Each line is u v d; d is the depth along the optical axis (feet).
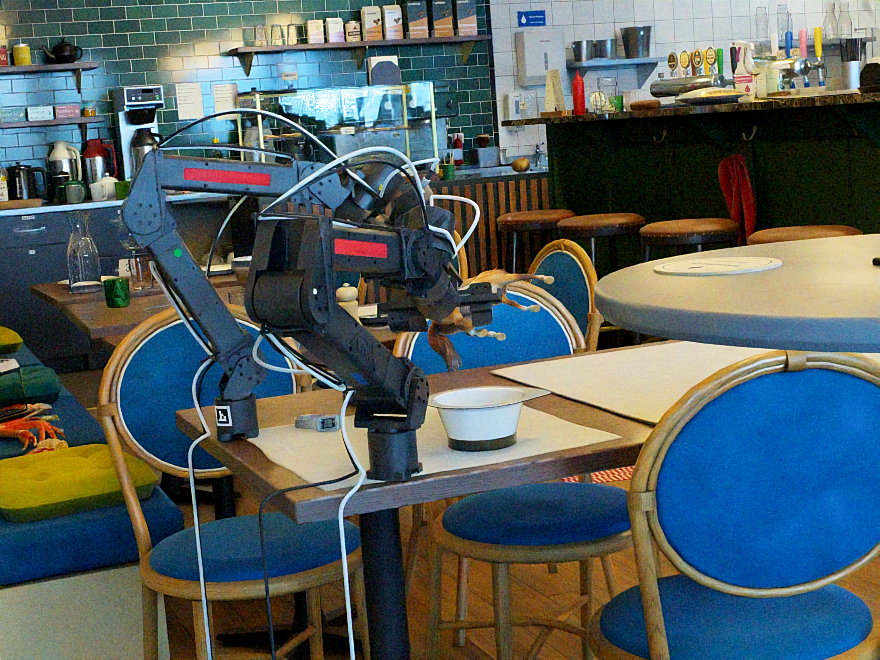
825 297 2.830
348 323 5.398
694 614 6.416
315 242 5.116
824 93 17.032
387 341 9.712
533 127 30.325
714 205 19.528
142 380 8.554
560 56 29.915
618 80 30.965
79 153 26.178
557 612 11.214
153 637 8.627
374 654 7.004
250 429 6.820
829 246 3.786
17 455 11.220
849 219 16.854
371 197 6.826
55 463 9.682
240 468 6.397
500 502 8.545
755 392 5.592
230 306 8.835
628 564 12.270
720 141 18.913
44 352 25.009
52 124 25.998
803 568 5.864
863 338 2.545
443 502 14.733
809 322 2.598
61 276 24.983
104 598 9.059
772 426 5.624
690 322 2.795
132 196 6.503
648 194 21.131
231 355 6.745
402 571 6.985
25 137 26.477
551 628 8.668
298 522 5.606
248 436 6.814
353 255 5.431
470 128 29.788
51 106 26.169
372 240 5.560
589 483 8.930
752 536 5.754
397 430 5.809
